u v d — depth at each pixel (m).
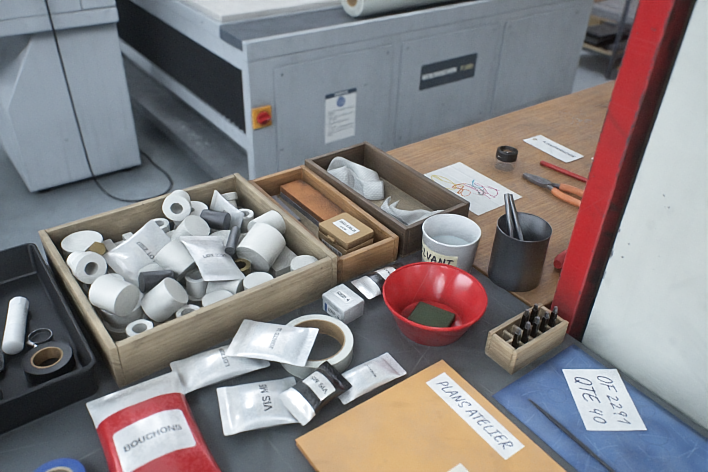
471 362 0.862
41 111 2.627
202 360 0.813
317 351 0.868
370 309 0.946
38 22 2.418
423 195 1.187
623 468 0.728
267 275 0.925
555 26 3.219
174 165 3.085
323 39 2.401
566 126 1.539
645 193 0.753
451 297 0.947
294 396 0.764
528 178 1.295
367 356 0.864
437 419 0.768
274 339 0.826
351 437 0.742
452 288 0.945
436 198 1.159
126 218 1.036
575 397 0.814
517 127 1.524
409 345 0.885
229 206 1.051
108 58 2.687
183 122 3.187
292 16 2.606
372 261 1.012
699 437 0.770
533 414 0.789
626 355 0.852
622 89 0.731
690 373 0.781
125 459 0.673
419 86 2.829
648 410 0.802
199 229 0.977
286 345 0.818
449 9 2.723
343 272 0.982
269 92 2.367
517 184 1.286
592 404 0.806
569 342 0.902
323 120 2.585
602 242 0.839
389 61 2.649
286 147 2.535
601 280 0.937
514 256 0.957
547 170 1.342
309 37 2.358
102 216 1.008
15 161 2.839
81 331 0.884
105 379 0.813
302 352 0.816
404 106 2.833
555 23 3.207
